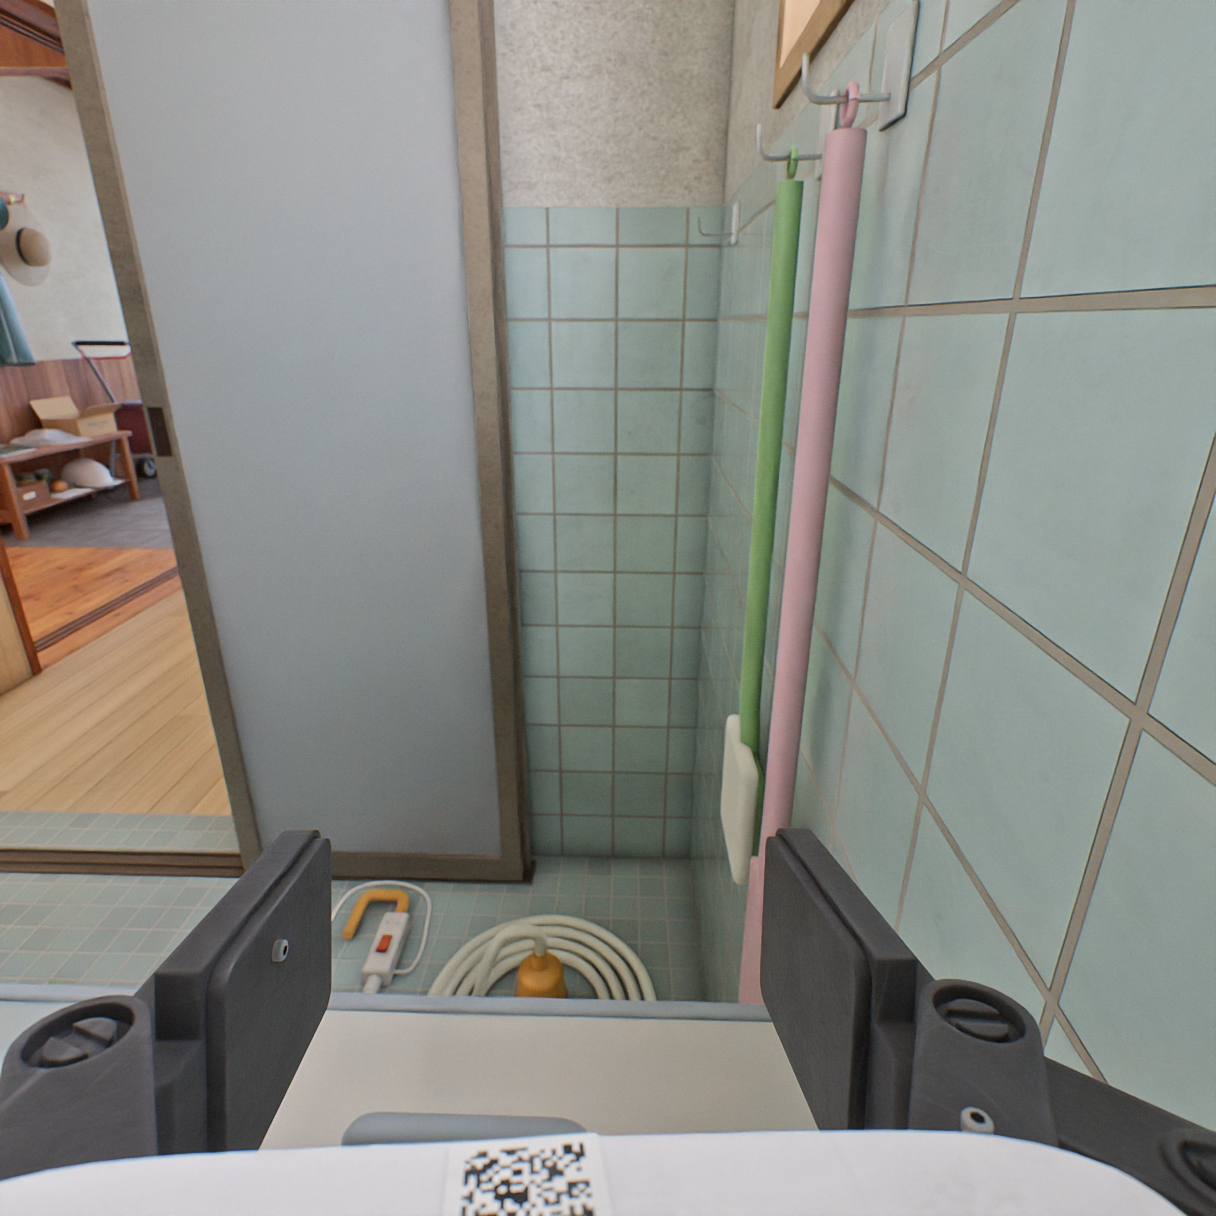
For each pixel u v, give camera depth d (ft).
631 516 3.748
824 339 1.230
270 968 0.305
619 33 3.008
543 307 3.399
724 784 2.215
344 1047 1.206
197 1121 0.258
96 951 3.854
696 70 3.046
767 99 2.210
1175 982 0.541
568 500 3.728
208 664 3.860
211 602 3.769
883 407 1.174
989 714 0.821
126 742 5.770
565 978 3.700
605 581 3.881
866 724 1.238
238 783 4.130
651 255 3.305
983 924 0.829
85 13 2.845
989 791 0.819
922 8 1.035
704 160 3.163
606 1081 1.152
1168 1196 0.207
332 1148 0.171
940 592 0.953
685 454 3.625
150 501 13.562
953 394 0.922
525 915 4.092
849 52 1.380
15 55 8.279
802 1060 0.336
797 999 0.345
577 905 4.163
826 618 1.492
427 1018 1.256
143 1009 0.248
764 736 2.134
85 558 10.273
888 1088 0.264
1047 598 0.711
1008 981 0.774
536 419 3.586
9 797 5.101
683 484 3.679
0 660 6.490
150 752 5.636
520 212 3.259
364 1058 1.188
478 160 2.977
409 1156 0.169
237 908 0.300
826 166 1.154
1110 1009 0.613
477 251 3.100
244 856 4.317
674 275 3.332
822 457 1.301
